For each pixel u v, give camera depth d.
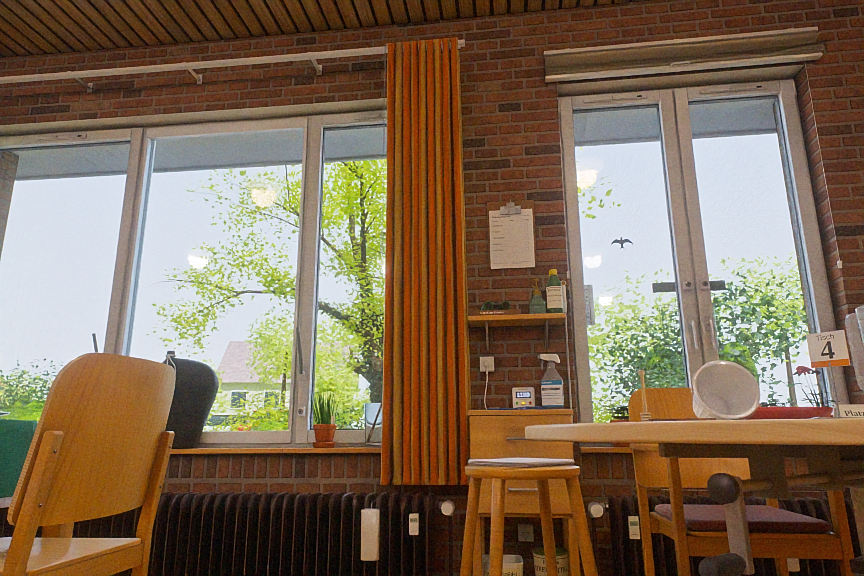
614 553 2.350
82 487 1.257
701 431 0.654
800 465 2.463
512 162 2.953
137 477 1.440
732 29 2.975
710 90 2.989
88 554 1.294
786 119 2.916
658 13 3.048
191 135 3.347
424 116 2.807
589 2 3.082
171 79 3.328
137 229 3.239
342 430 2.824
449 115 2.797
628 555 2.339
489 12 3.147
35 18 3.192
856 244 2.647
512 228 2.854
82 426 1.245
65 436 1.212
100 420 1.286
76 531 2.578
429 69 2.841
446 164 2.732
